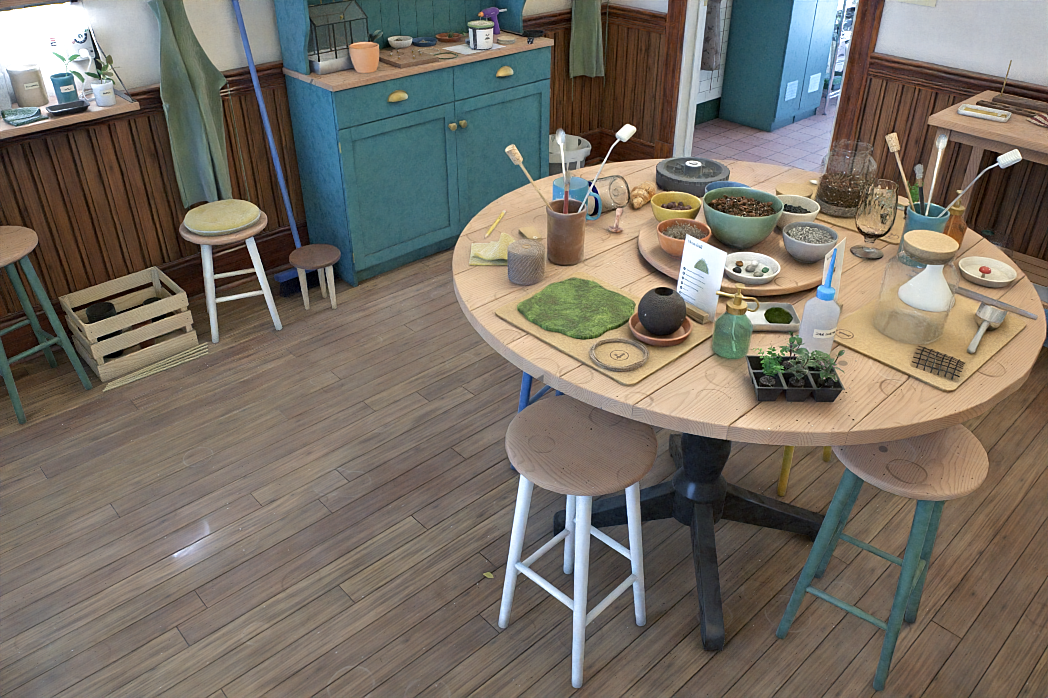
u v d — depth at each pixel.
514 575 1.958
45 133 2.842
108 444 2.675
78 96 2.744
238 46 3.221
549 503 2.454
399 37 3.642
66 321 3.157
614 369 1.450
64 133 2.889
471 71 3.547
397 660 1.983
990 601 2.132
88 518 2.384
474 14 3.895
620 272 1.787
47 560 2.242
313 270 3.546
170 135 3.005
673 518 2.400
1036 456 2.635
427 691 1.911
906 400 1.388
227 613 2.097
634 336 1.550
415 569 2.231
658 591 2.168
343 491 2.493
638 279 1.761
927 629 2.058
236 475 2.552
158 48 3.014
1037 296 1.704
